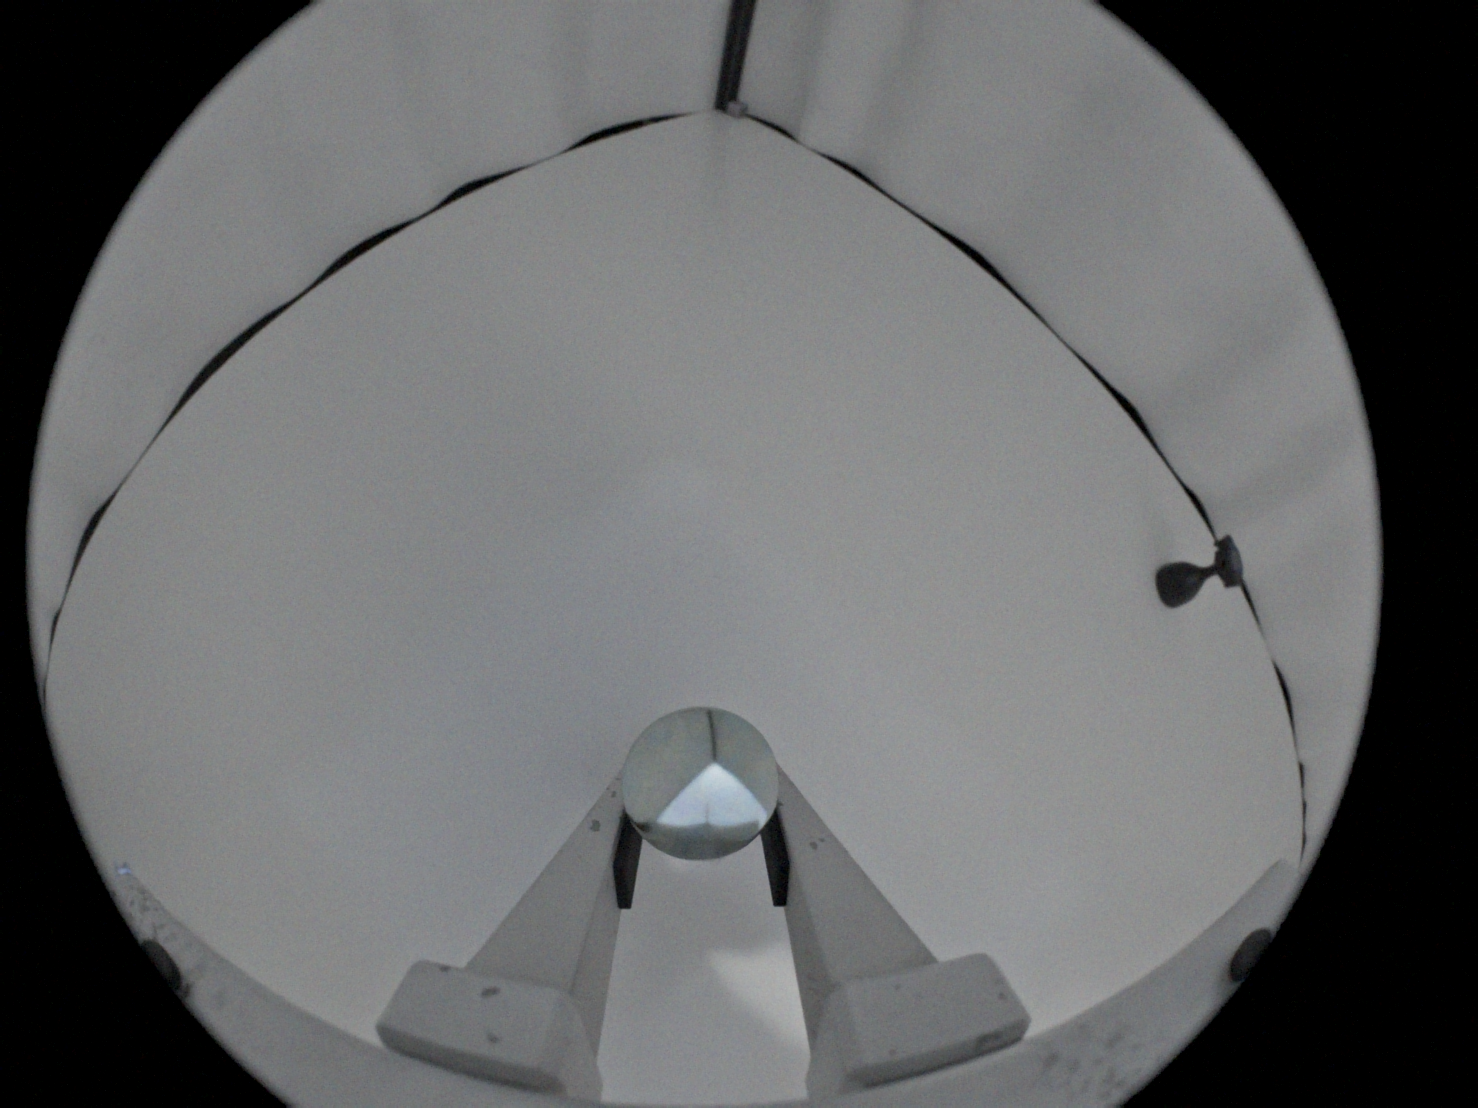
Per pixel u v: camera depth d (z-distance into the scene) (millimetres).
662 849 61
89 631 186
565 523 272
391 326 302
